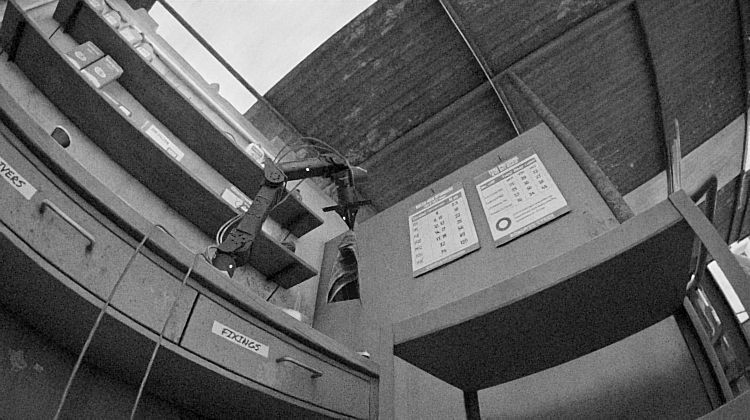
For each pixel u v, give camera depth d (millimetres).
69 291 401
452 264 1263
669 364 569
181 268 592
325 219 2102
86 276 426
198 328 565
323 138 2257
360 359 876
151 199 1138
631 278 466
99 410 645
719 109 2040
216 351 572
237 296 656
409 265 1411
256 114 2129
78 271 417
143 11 1468
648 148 2331
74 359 660
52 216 408
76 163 463
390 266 1483
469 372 696
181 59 1603
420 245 1434
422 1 1711
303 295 1614
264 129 2189
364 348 1261
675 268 454
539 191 1189
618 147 2327
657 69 1878
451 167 2427
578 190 1080
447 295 1182
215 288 630
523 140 1436
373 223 1787
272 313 712
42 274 378
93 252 454
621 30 1728
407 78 2009
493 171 1428
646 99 2037
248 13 1702
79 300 416
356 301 1473
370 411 825
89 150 971
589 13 1689
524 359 659
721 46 1670
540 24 1774
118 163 1065
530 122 2203
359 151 2342
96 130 962
